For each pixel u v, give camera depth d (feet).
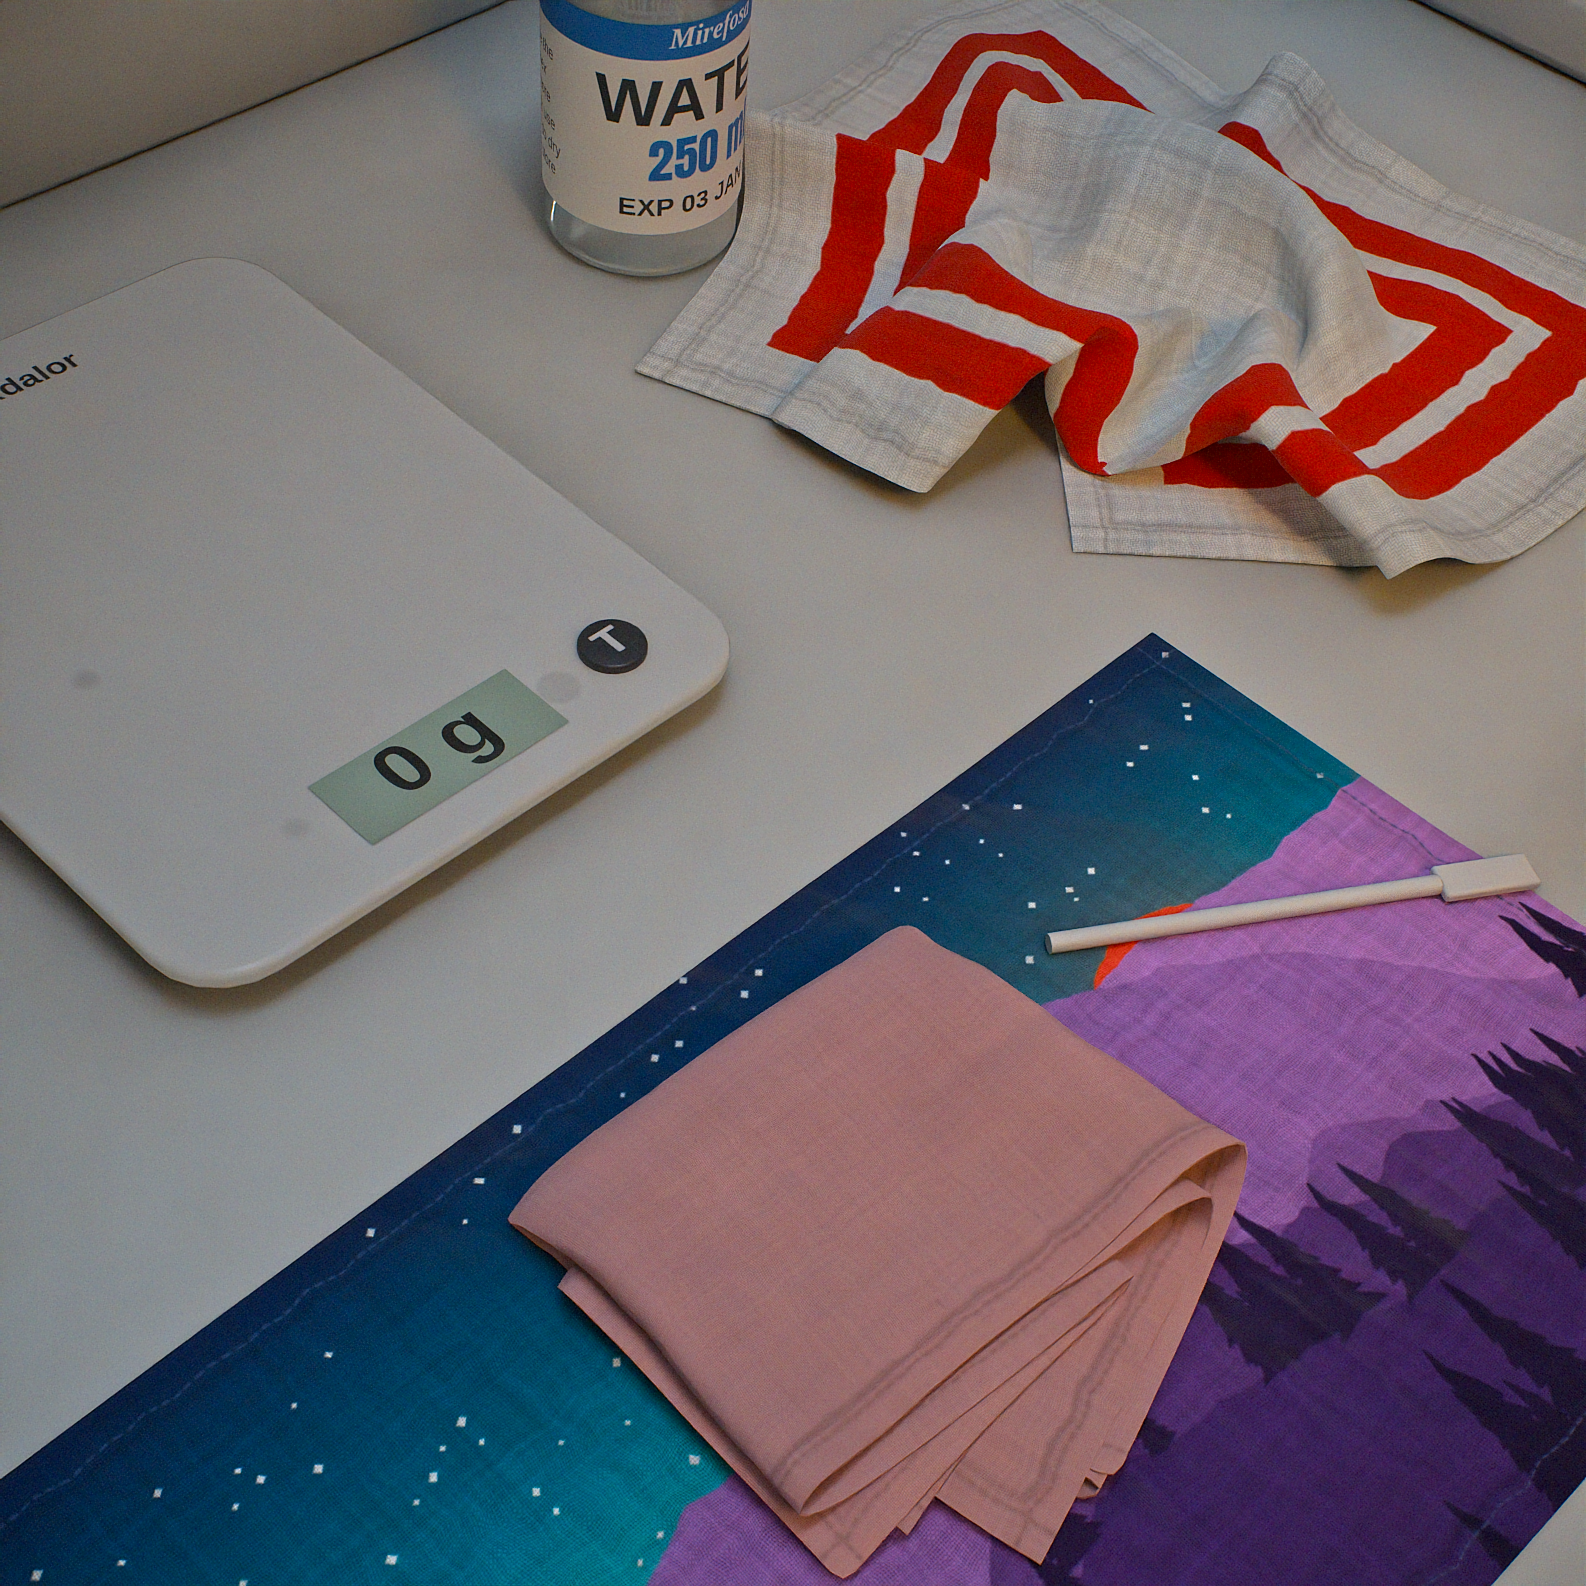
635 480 2.209
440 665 1.950
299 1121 1.719
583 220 2.369
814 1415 1.533
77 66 2.362
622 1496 1.547
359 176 2.487
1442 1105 1.802
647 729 1.935
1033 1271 1.612
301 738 1.885
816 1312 1.582
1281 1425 1.616
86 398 2.133
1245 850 1.957
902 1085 1.696
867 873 1.910
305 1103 1.730
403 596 2.000
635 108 2.260
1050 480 2.254
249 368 2.179
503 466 2.118
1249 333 2.263
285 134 2.524
